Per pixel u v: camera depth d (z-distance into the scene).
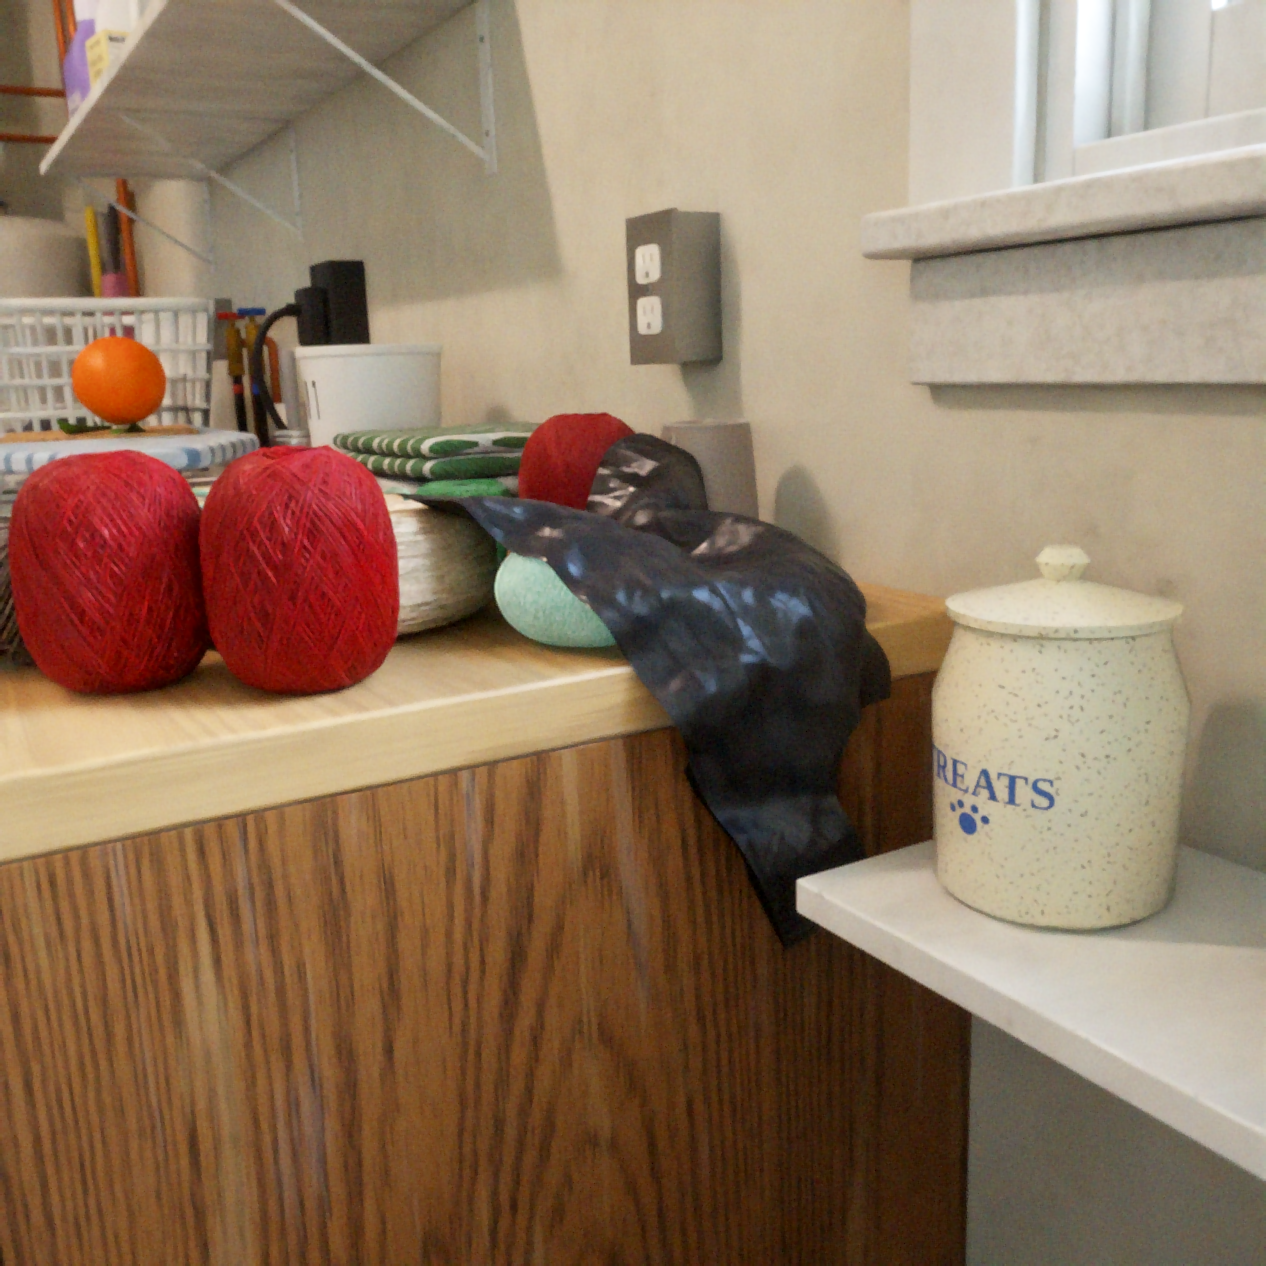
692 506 0.807
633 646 0.651
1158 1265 0.730
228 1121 0.582
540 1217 0.683
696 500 0.815
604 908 0.671
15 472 1.180
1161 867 0.577
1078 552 0.585
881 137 0.798
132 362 1.374
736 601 0.657
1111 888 0.567
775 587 0.667
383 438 1.041
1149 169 0.587
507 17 1.216
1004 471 0.748
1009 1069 0.815
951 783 0.597
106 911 0.538
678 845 0.689
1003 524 0.754
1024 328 0.700
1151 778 0.560
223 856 0.560
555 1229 0.690
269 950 0.579
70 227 3.330
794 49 0.859
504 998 0.648
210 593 0.599
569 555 0.667
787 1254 0.786
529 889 0.645
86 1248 0.558
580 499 0.861
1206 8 0.647
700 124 0.966
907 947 0.577
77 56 2.102
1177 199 0.576
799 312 0.893
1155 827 0.568
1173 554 0.655
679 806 0.685
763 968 0.736
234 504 0.583
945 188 0.734
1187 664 0.657
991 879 0.584
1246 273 0.582
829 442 0.885
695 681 0.644
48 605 0.598
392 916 0.608
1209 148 0.608
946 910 0.604
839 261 0.849
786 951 0.721
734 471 0.880
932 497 0.803
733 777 0.673
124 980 0.547
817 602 0.668
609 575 0.660
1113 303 0.647
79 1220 0.554
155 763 0.537
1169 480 0.651
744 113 0.916
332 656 0.598
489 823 0.627
